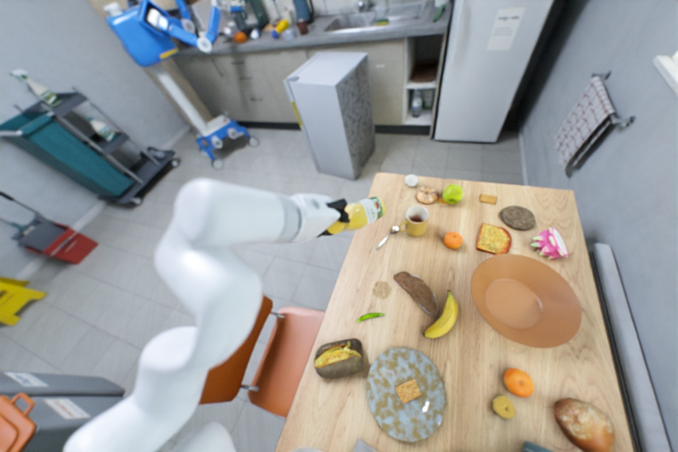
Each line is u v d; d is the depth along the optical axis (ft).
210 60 7.633
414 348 2.203
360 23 6.768
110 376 4.987
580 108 3.730
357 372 2.110
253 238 0.924
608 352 1.948
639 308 2.385
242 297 0.800
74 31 7.145
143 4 5.333
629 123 2.917
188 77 8.476
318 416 2.033
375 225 3.077
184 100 7.224
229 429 4.106
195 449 1.159
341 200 1.377
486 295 2.341
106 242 7.434
